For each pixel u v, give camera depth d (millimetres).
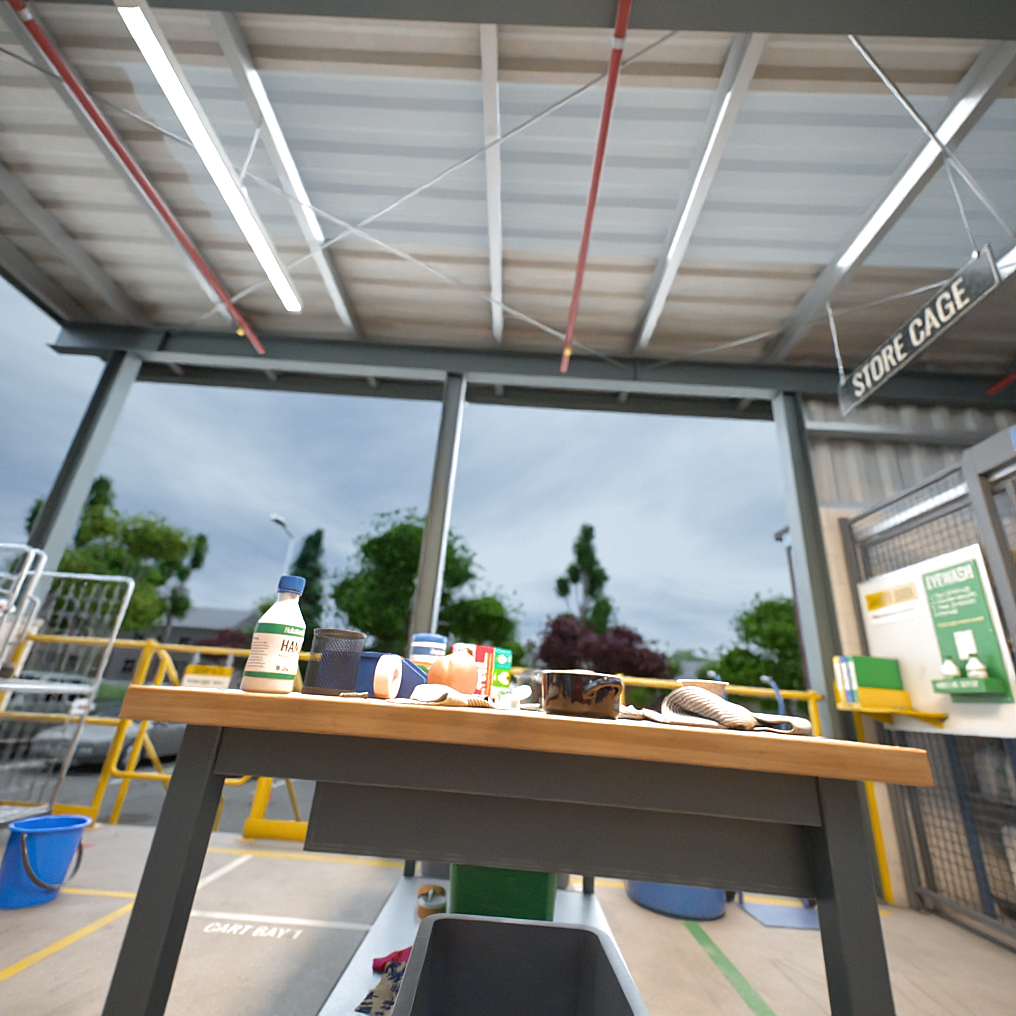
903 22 1954
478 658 1520
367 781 532
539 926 969
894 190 2957
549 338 4369
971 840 2911
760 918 2445
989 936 2509
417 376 4289
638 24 2014
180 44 2604
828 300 3538
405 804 555
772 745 492
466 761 538
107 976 1589
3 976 1552
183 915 509
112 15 2506
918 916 2699
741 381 4198
